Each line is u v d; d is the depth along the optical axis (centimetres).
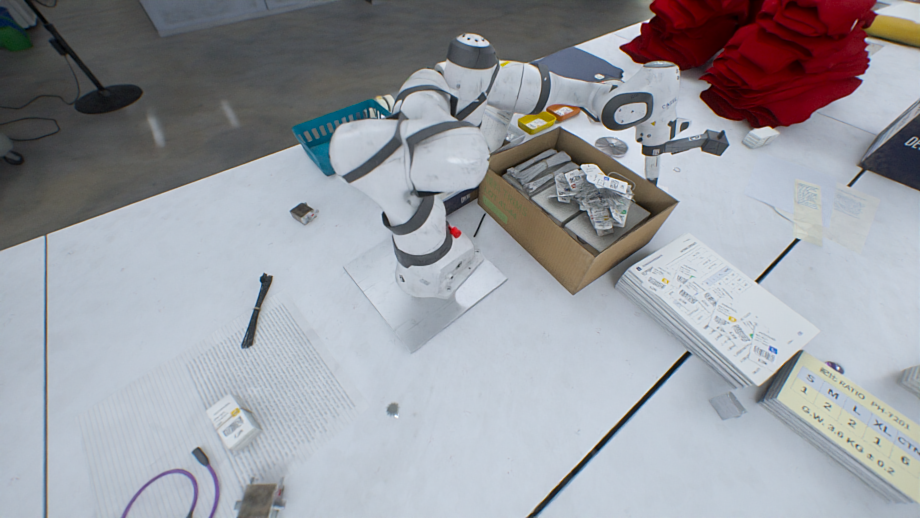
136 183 236.1
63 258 83.7
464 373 66.8
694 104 130.7
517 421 61.5
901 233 90.1
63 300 76.5
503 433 60.3
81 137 269.7
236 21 424.7
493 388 65.1
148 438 59.5
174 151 258.9
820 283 80.2
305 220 90.1
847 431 56.7
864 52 121.6
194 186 100.3
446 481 55.9
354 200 96.9
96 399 63.5
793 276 81.4
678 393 64.7
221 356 68.7
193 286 78.9
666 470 57.0
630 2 476.2
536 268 82.5
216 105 300.6
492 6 463.3
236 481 55.7
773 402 60.6
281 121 285.2
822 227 91.0
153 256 84.2
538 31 409.3
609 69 139.6
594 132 118.6
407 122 50.3
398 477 56.2
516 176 87.2
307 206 91.2
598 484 55.7
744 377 60.5
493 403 63.4
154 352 69.1
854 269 82.8
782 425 61.3
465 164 49.4
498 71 74.1
